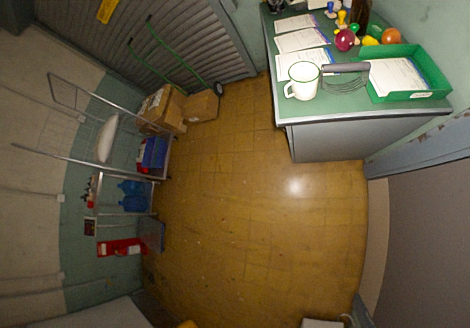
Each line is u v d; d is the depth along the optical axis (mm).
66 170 888
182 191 1446
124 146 1614
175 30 893
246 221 1016
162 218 1500
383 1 185
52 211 675
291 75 315
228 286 878
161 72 1409
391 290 201
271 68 426
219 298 863
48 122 709
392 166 386
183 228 1297
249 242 946
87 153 1134
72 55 822
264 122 1195
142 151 1581
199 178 1376
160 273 1273
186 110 1464
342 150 551
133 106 1740
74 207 908
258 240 919
